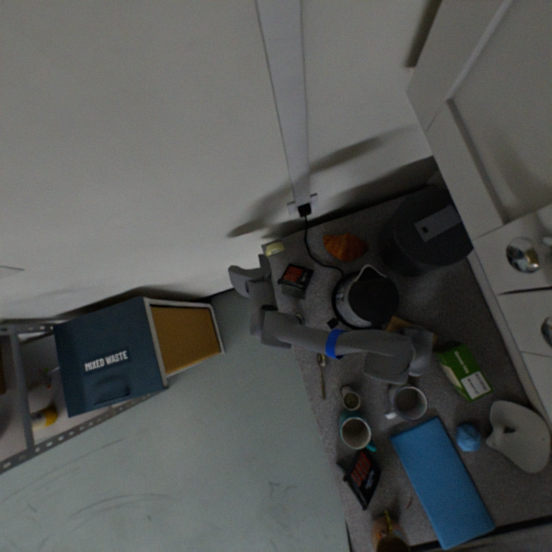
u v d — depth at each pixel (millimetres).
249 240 1041
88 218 587
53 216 544
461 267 914
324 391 925
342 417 858
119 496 1880
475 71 304
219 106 411
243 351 1881
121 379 1128
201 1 280
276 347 611
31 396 1459
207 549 1761
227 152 517
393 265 899
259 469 1775
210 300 1957
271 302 731
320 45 366
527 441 822
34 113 338
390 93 496
